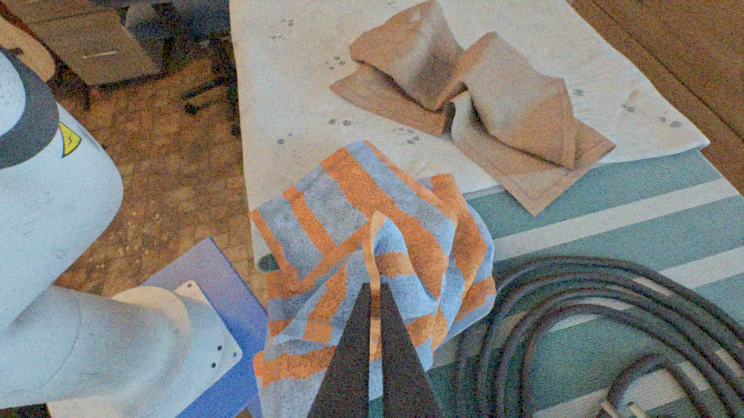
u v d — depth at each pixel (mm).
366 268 141
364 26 311
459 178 222
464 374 164
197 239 1190
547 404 160
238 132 1400
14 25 1280
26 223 143
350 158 206
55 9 1230
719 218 207
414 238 163
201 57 1699
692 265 192
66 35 1318
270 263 202
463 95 220
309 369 156
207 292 386
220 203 1262
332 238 183
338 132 247
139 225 1224
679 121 238
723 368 161
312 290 164
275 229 199
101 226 179
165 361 280
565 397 161
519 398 162
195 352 298
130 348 244
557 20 309
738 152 757
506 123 237
